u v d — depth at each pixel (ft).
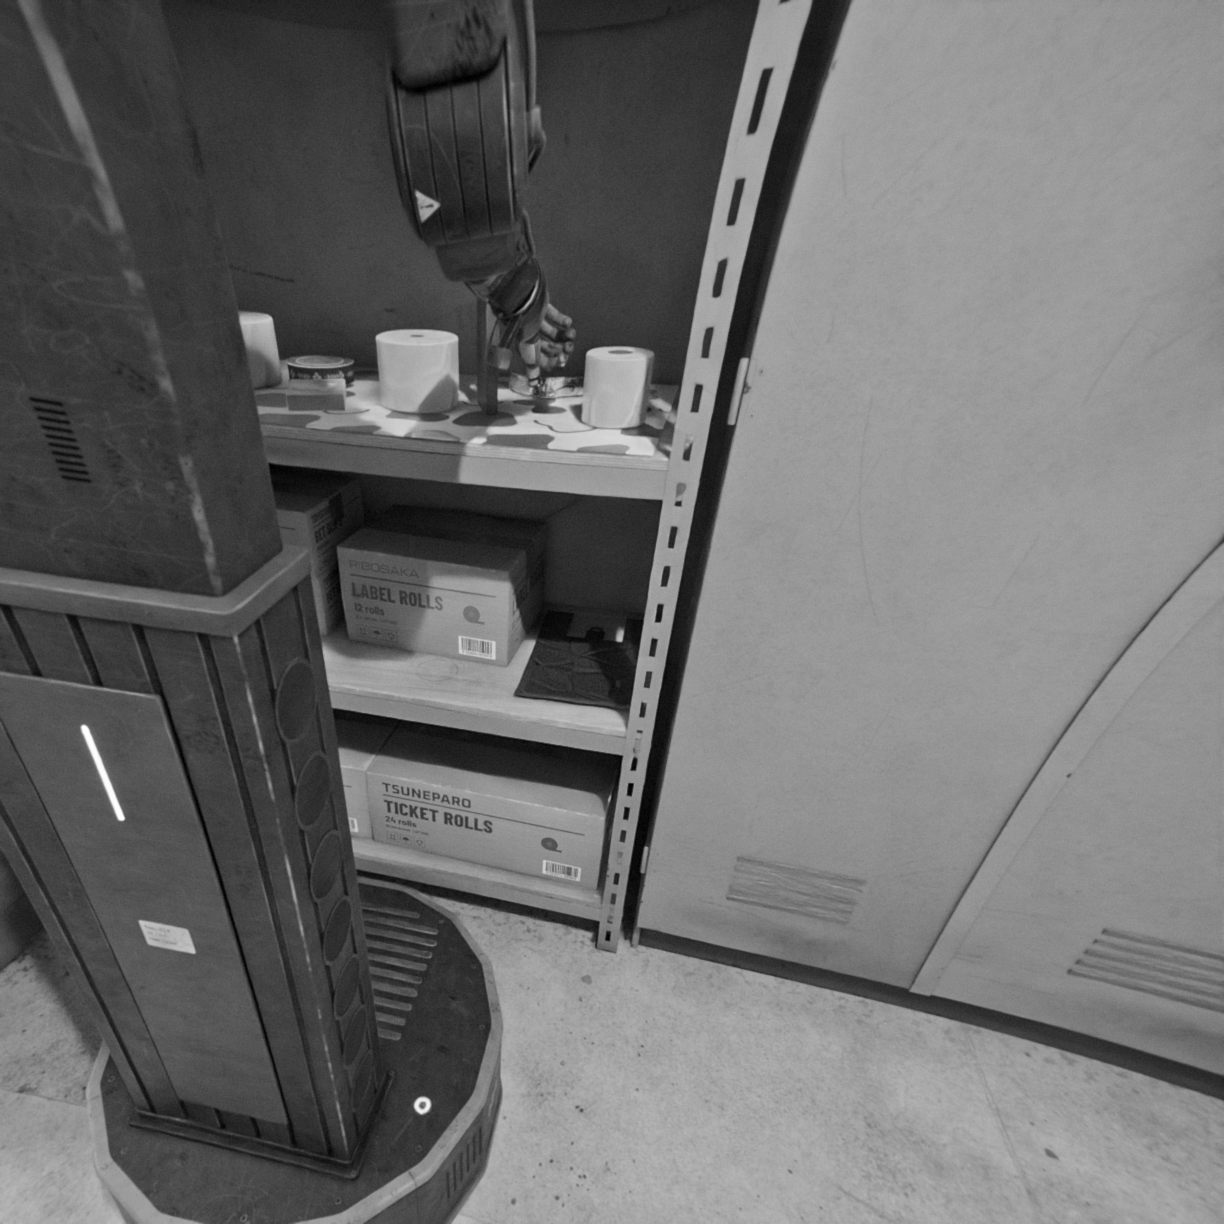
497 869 4.551
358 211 3.875
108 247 1.152
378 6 3.492
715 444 4.016
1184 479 2.546
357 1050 2.611
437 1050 3.135
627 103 3.423
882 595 2.904
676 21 3.304
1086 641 2.841
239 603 1.445
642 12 3.286
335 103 3.702
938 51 2.205
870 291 2.419
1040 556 2.714
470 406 3.508
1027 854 3.398
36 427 1.347
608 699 3.774
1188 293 2.347
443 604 3.960
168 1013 2.396
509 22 1.612
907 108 2.245
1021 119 2.233
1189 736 2.968
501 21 1.579
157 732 1.650
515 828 4.307
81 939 2.264
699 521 4.261
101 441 1.329
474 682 3.947
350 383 3.879
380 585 4.023
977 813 3.341
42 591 1.492
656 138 3.447
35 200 1.150
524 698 3.820
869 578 2.880
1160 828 3.194
